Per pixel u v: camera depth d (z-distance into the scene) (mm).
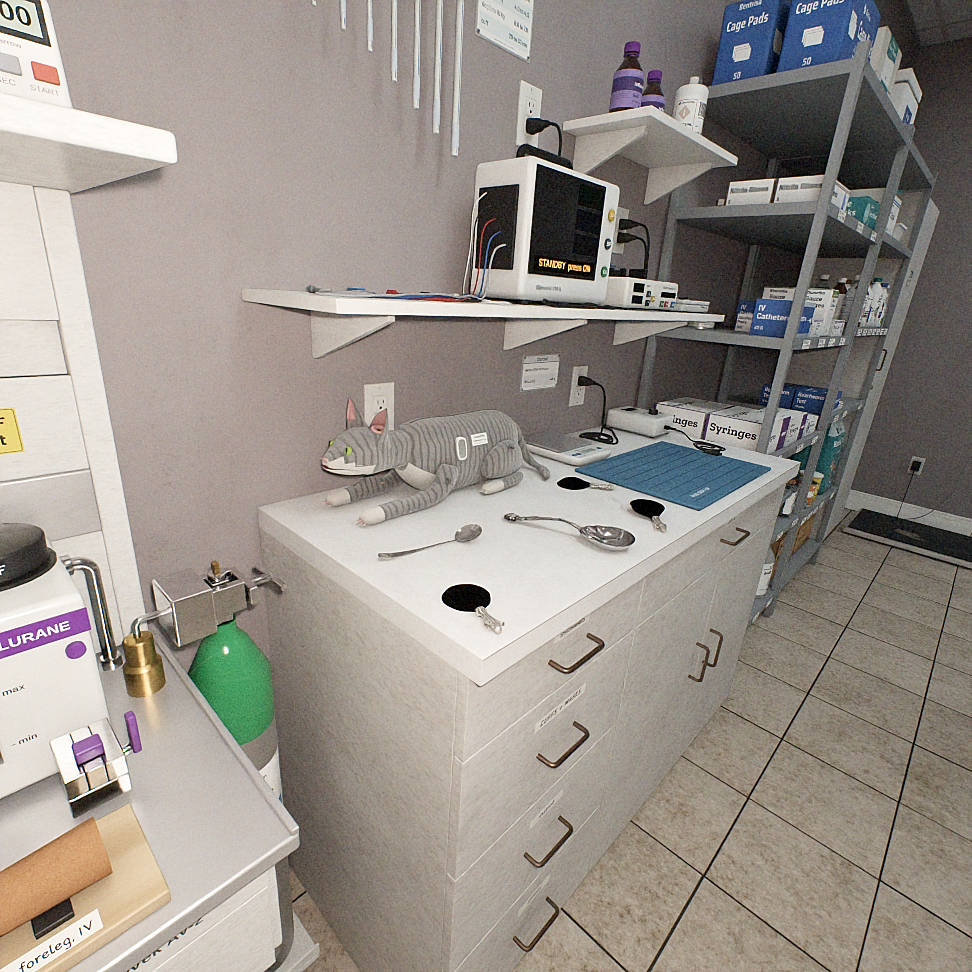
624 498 1096
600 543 848
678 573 1042
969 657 2210
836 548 3161
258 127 773
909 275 2606
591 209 1060
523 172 931
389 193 951
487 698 657
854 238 1756
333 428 1005
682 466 1308
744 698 1890
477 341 1212
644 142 1259
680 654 1211
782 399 2232
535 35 1085
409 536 865
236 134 756
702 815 1445
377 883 914
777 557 2417
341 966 1074
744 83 1417
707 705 1565
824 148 1857
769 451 1698
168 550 851
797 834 1410
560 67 1158
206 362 812
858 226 1606
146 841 473
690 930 1177
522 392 1379
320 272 901
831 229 1604
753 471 1306
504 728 711
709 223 1648
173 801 525
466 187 1068
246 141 767
